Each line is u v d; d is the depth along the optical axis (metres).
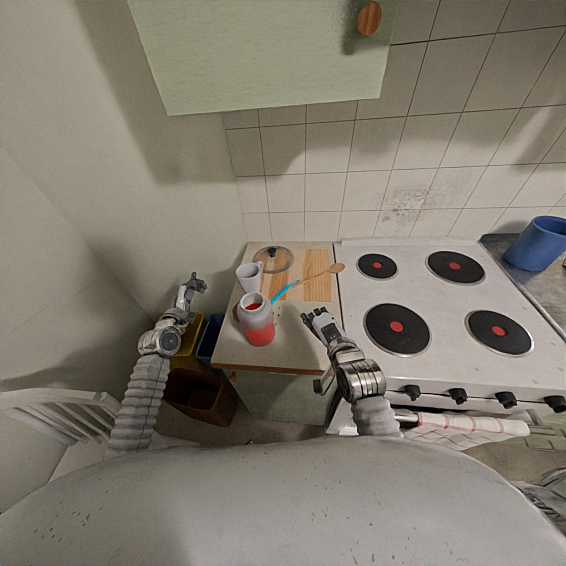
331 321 0.500
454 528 0.083
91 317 1.211
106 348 1.307
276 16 0.318
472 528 0.084
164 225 1.035
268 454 0.122
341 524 0.085
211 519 0.090
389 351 0.618
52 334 1.024
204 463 0.118
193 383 1.375
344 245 0.962
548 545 0.083
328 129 0.692
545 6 0.487
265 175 0.814
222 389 1.140
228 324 0.730
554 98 0.590
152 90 0.672
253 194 0.872
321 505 0.091
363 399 0.370
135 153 0.812
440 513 0.087
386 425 0.342
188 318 0.484
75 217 1.055
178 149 0.786
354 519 0.086
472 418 0.607
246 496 0.097
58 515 0.098
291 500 0.094
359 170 0.768
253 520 0.089
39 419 0.791
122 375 1.428
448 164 0.727
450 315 0.687
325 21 0.317
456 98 0.609
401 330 0.658
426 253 0.891
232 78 0.372
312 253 0.948
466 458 0.123
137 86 0.668
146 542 0.085
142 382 0.432
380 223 0.906
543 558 0.079
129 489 0.105
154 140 0.773
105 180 0.901
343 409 0.810
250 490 0.099
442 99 0.614
